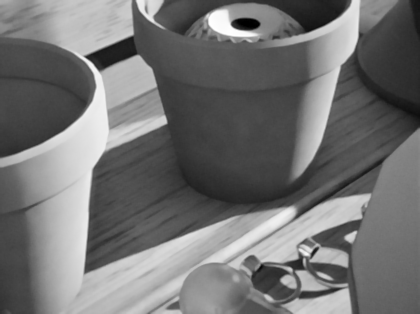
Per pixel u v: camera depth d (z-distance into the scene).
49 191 0.310
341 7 0.404
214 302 0.245
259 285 0.368
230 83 0.363
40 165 0.304
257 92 0.370
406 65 0.469
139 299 0.364
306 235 0.392
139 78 0.601
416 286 0.204
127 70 0.592
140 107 0.479
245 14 0.406
